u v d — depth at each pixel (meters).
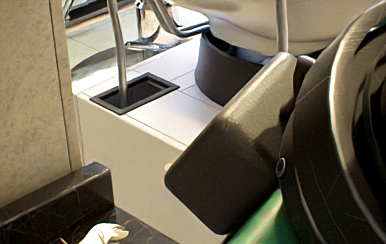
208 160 0.184
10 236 0.620
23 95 0.619
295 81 0.175
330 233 0.151
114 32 1.395
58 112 0.643
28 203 0.631
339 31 1.221
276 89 0.184
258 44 1.348
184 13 3.246
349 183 0.145
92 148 1.500
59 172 0.661
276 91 0.184
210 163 0.184
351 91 0.156
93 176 0.655
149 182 1.416
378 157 0.147
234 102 0.181
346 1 1.171
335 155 0.146
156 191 1.411
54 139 0.649
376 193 0.149
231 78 1.395
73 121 0.655
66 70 0.636
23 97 0.619
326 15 1.188
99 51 3.027
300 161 0.155
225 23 1.364
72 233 0.652
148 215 1.452
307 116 0.155
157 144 1.364
